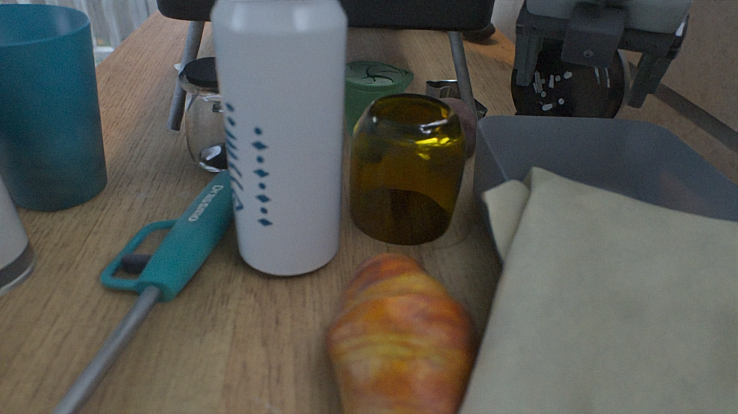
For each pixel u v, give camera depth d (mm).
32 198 337
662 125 486
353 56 660
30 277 294
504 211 251
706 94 424
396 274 254
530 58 399
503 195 257
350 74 441
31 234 326
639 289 225
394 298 227
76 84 311
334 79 244
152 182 384
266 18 216
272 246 286
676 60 461
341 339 223
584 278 223
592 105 419
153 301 270
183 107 439
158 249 296
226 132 261
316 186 269
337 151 272
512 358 196
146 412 228
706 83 425
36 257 305
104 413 227
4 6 334
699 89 432
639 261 237
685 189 353
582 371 207
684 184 355
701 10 438
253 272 309
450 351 216
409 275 251
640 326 220
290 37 218
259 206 271
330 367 254
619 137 395
